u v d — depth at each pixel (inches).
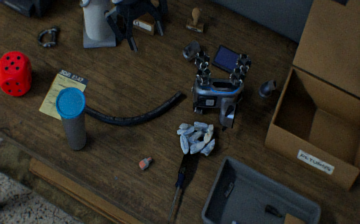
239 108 65.74
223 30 71.58
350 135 64.68
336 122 65.46
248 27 72.11
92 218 84.31
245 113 65.44
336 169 59.49
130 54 68.67
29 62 63.85
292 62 69.71
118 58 68.25
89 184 59.61
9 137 61.83
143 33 70.47
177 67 68.15
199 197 59.69
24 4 68.24
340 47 60.65
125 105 64.91
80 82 65.99
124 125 63.55
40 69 66.67
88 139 62.34
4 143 89.68
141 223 81.93
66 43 68.88
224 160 59.87
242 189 60.28
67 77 66.23
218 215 58.59
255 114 65.47
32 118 63.22
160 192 59.69
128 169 60.80
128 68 67.59
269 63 69.39
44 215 94.45
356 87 61.79
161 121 64.14
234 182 60.63
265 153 62.93
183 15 72.41
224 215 58.63
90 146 61.91
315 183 61.44
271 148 62.84
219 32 71.37
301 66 63.50
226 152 62.66
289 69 69.12
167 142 62.81
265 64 69.27
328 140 64.15
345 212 59.93
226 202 59.39
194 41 68.28
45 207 95.17
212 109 65.42
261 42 71.00
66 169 60.32
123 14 41.89
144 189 59.74
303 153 60.44
